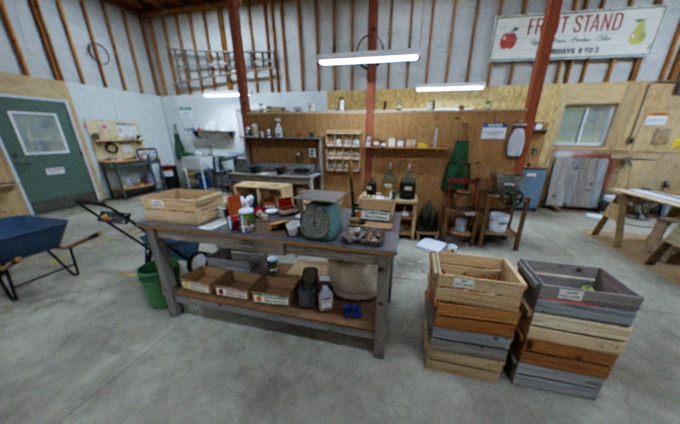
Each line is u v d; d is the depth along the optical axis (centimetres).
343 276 180.2
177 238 179.7
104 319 202.2
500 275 158.3
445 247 337.3
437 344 152.4
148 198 174.7
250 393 145.5
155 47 625.9
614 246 342.0
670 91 429.4
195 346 177.3
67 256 304.2
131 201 550.0
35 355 169.1
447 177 358.3
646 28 411.2
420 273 273.4
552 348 138.3
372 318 174.3
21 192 437.4
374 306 186.5
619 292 130.9
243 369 160.3
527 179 484.1
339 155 385.5
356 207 183.1
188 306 218.2
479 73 491.5
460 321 143.2
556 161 496.7
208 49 594.0
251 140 416.0
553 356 140.2
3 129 412.8
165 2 581.9
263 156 420.3
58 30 472.2
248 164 404.3
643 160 468.3
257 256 224.7
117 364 163.0
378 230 167.0
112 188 567.3
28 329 191.3
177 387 148.6
